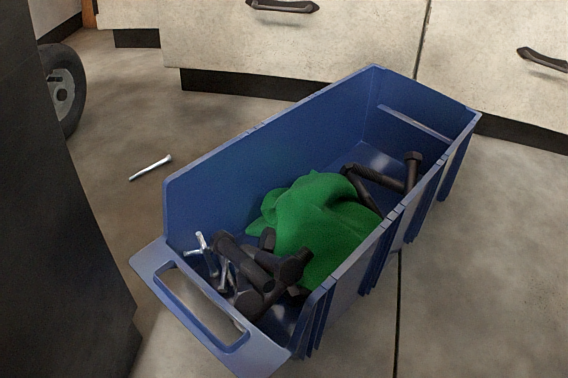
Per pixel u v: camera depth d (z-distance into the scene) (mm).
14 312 200
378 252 429
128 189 632
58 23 1104
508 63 588
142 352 428
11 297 197
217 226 519
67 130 710
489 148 755
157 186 640
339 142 673
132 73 943
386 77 639
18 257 204
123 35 1041
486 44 578
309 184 535
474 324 463
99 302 315
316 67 689
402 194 614
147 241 555
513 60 581
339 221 553
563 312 462
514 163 722
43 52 594
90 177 651
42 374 227
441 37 594
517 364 411
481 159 725
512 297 490
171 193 422
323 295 332
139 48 1065
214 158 449
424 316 476
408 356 435
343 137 675
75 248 272
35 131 208
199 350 437
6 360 188
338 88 583
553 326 446
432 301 493
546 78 581
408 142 665
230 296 494
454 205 627
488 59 595
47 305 238
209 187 468
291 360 433
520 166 716
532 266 530
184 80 852
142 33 1029
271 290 424
